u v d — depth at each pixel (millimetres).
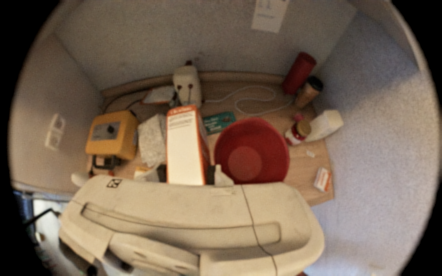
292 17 269
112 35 249
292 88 470
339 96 388
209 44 398
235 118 504
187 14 271
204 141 180
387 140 187
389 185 166
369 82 226
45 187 137
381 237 132
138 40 316
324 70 441
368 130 266
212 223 65
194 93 427
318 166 464
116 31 243
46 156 164
